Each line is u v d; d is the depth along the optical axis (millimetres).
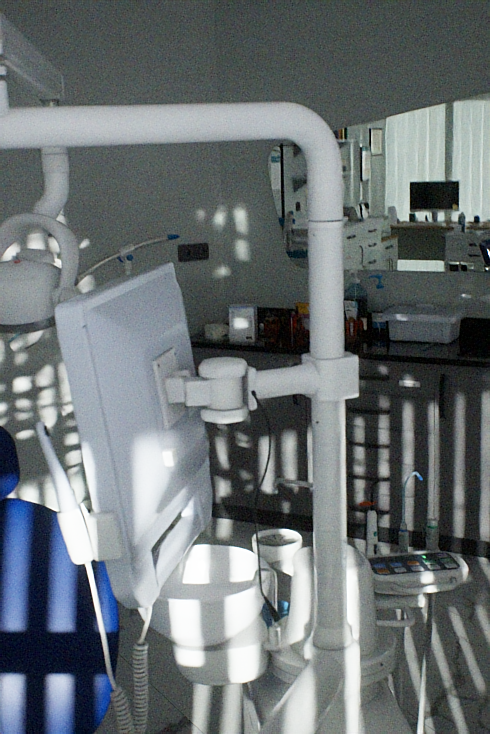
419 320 4794
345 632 1880
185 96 5209
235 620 2062
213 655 2104
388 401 4681
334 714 1888
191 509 1952
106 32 4955
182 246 5325
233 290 5476
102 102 5001
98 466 1565
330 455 1807
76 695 2417
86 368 1536
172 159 5229
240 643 2131
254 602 2078
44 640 2434
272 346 4867
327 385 1770
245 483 5090
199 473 1960
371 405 4720
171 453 1666
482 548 4691
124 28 4996
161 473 1658
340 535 1842
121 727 1636
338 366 1768
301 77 5083
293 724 1669
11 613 2443
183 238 5331
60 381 5127
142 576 1631
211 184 5360
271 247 5332
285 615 2356
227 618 2048
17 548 2485
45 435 1561
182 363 1818
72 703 2415
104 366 1556
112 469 1564
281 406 4920
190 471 1843
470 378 4496
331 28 4971
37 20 4786
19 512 2512
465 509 4625
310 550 2209
